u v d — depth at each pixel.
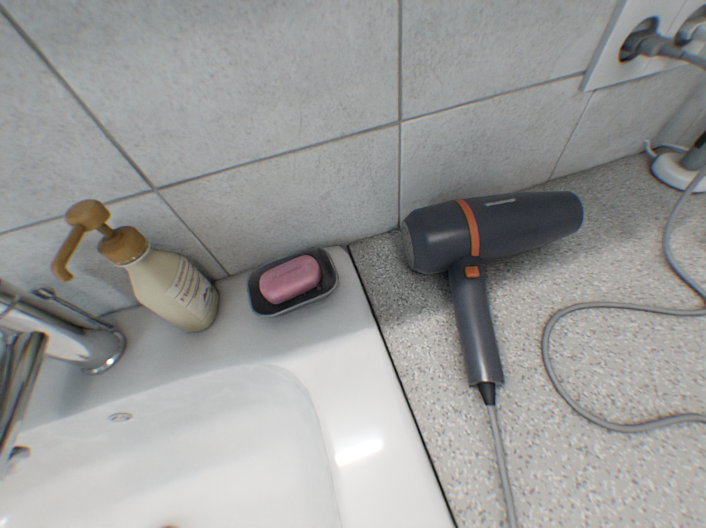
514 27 0.256
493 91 0.298
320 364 0.300
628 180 0.423
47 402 0.307
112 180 0.252
